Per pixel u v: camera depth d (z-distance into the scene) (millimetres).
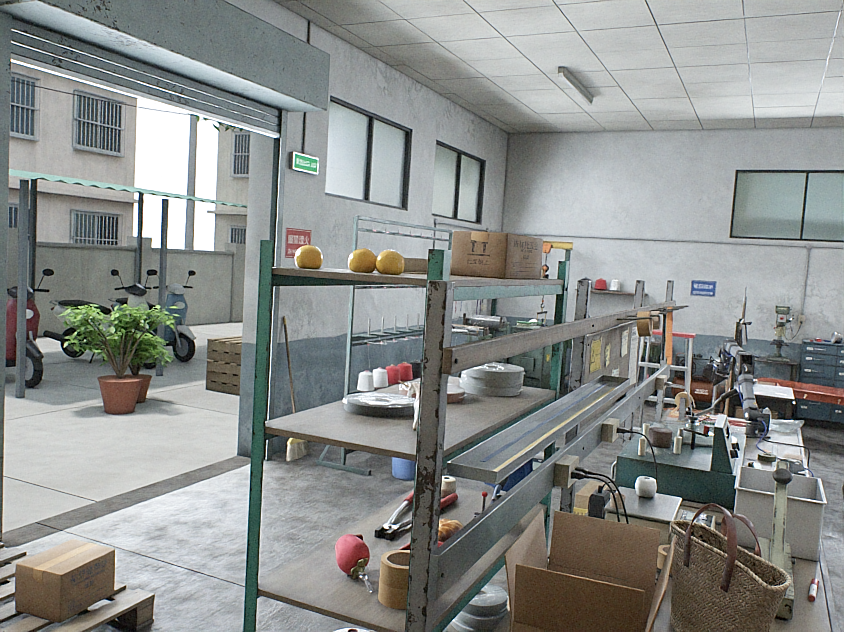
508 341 1673
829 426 8463
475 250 1957
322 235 6330
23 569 2973
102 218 20277
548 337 1980
